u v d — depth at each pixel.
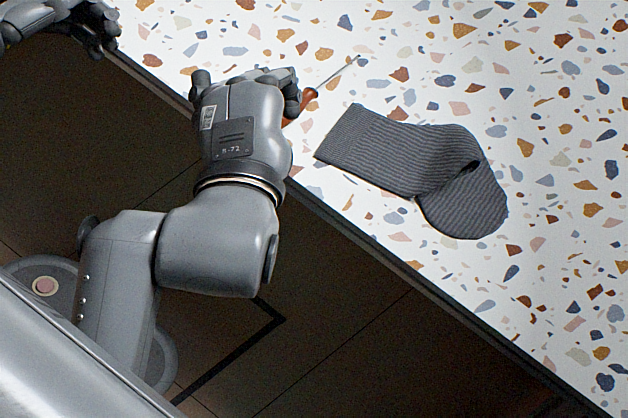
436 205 0.612
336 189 0.619
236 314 1.371
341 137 0.624
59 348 0.138
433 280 0.605
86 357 0.145
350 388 1.345
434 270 0.606
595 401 0.586
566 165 0.625
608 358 0.593
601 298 0.603
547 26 0.650
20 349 0.129
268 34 0.647
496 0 0.655
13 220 1.404
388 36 0.648
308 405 1.339
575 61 0.644
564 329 0.597
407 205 0.617
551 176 0.623
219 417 1.334
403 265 0.617
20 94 1.455
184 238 0.395
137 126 1.443
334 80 0.639
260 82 0.463
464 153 0.576
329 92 0.637
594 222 0.615
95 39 0.592
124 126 1.443
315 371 1.351
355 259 1.393
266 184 0.427
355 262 1.392
